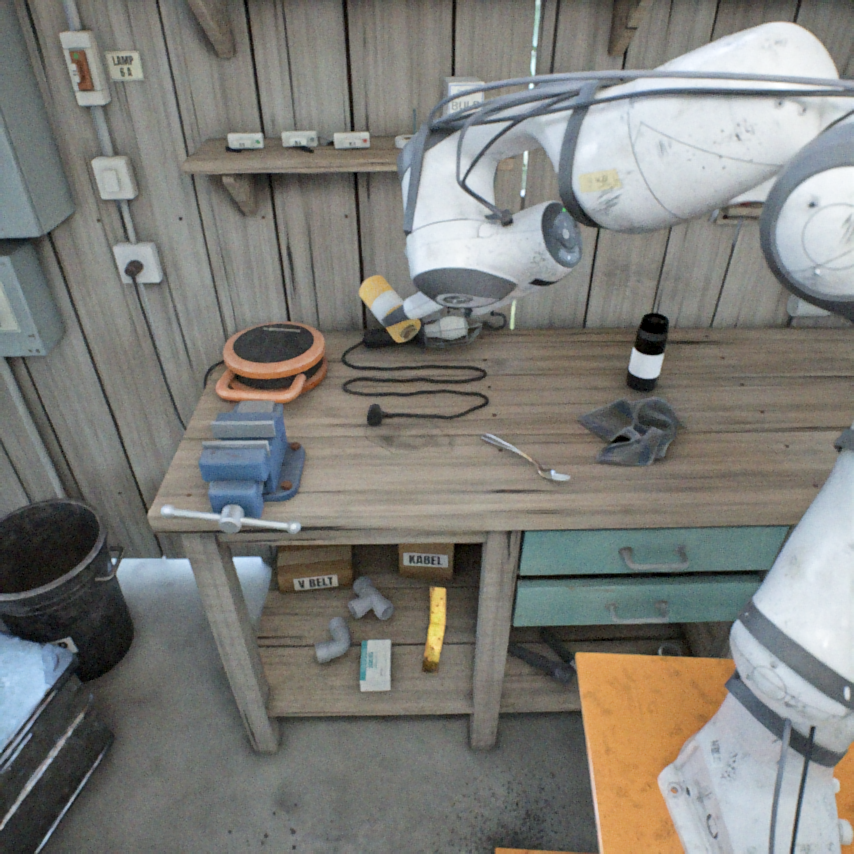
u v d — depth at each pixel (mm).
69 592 1545
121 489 1862
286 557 1773
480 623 1304
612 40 1185
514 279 678
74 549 1808
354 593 1763
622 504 1080
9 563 1701
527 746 1614
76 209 1377
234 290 1500
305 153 1194
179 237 1421
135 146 1304
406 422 1264
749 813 618
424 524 1080
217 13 1100
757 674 476
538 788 1532
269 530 1081
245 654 1342
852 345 1509
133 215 1389
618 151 454
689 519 1086
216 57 1212
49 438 1746
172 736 1631
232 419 1046
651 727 785
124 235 1415
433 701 1511
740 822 621
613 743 769
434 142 639
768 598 486
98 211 1381
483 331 1558
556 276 675
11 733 1278
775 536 1149
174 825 1461
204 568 1180
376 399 1327
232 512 956
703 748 676
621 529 1130
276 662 1593
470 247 638
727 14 1183
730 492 1103
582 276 1497
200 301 1515
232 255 1449
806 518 496
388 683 1515
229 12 1168
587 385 1369
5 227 1227
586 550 1159
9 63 1134
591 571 1194
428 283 658
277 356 1311
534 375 1407
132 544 2000
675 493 1101
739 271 1496
